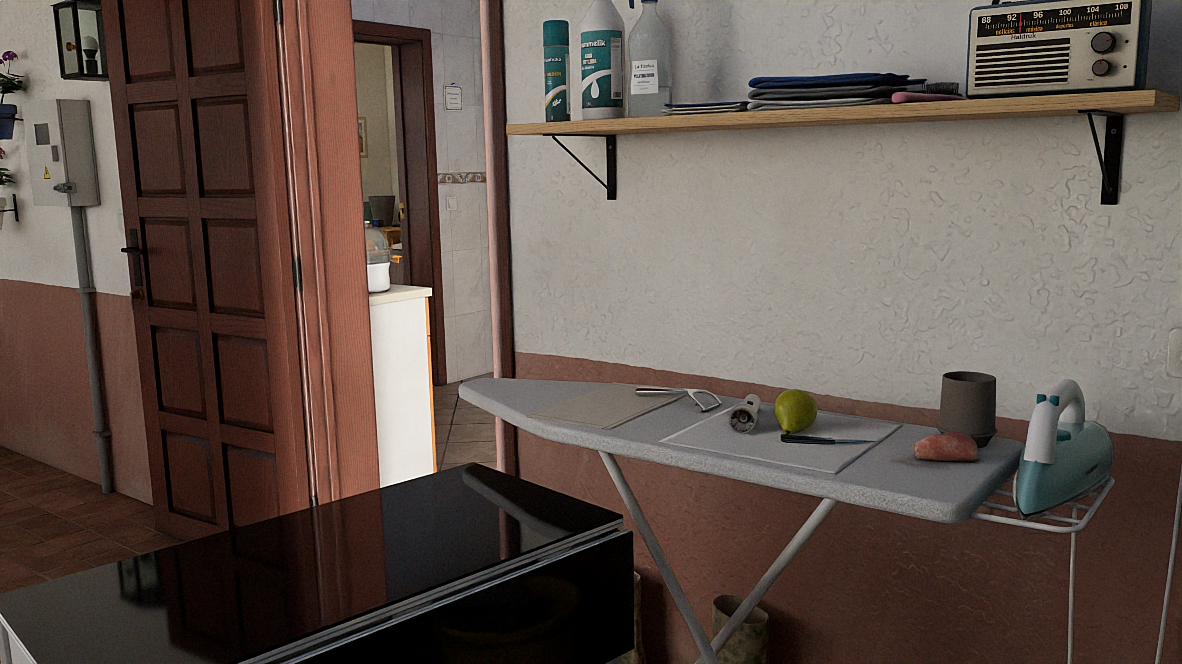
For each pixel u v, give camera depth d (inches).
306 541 56.75
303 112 115.97
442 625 50.01
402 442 137.63
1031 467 49.26
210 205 120.85
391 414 135.49
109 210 145.47
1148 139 60.92
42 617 47.72
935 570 73.84
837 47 72.42
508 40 92.15
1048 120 64.29
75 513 148.41
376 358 132.40
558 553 56.29
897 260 72.04
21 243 166.48
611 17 76.94
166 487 136.21
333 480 124.05
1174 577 63.75
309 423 121.11
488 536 56.95
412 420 138.78
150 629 46.24
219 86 116.32
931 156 69.36
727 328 81.99
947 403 58.13
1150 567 64.55
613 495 92.60
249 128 115.29
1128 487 64.65
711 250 81.81
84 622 47.10
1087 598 67.32
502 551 54.71
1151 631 65.11
